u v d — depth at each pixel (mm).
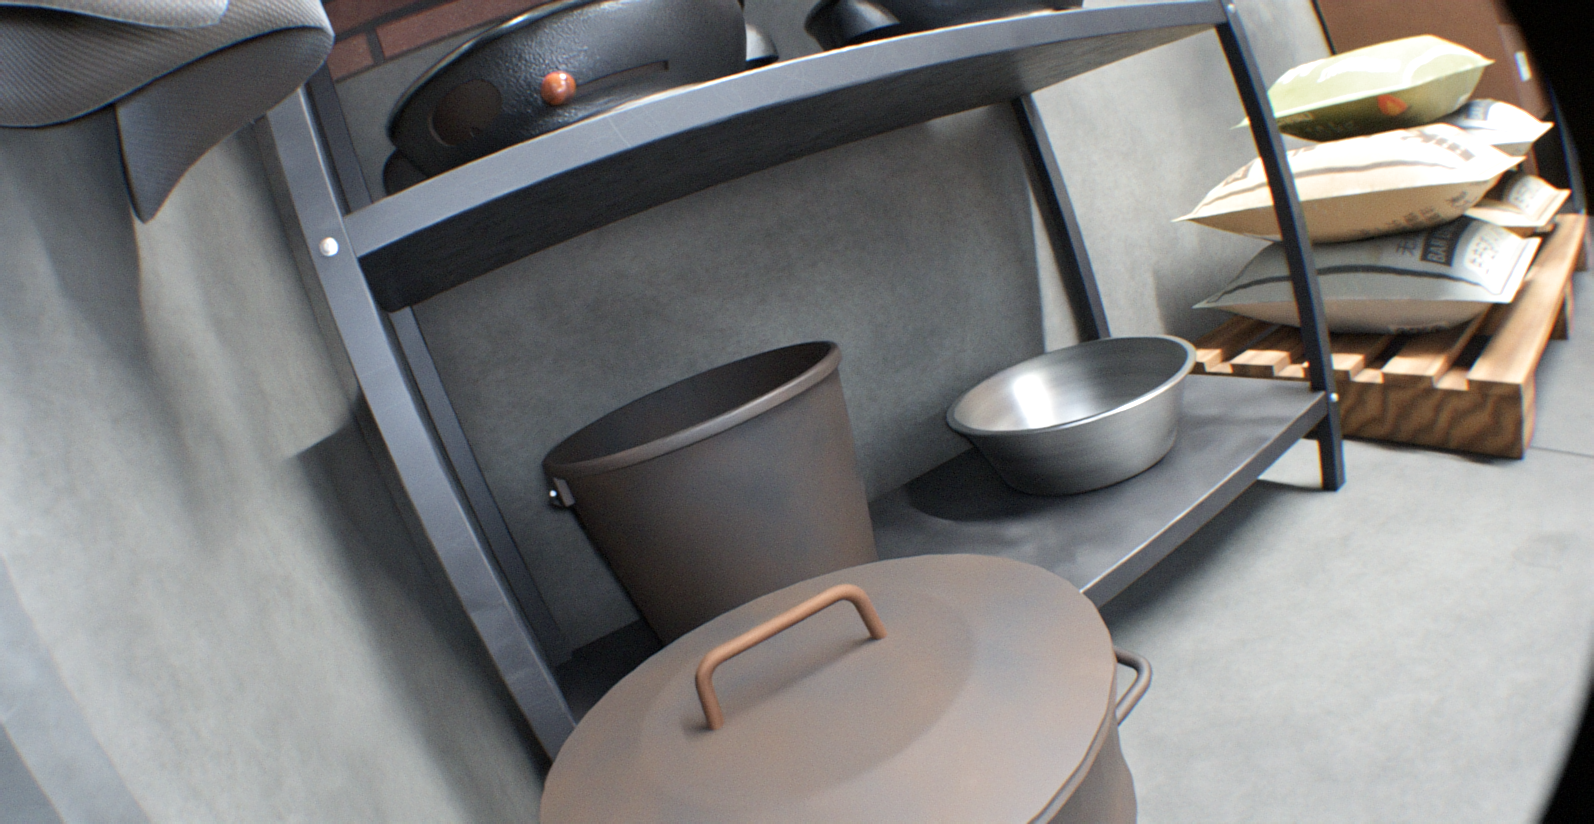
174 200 405
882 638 366
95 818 135
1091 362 994
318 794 297
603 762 359
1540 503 527
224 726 244
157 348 320
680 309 958
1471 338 932
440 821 448
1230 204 1024
